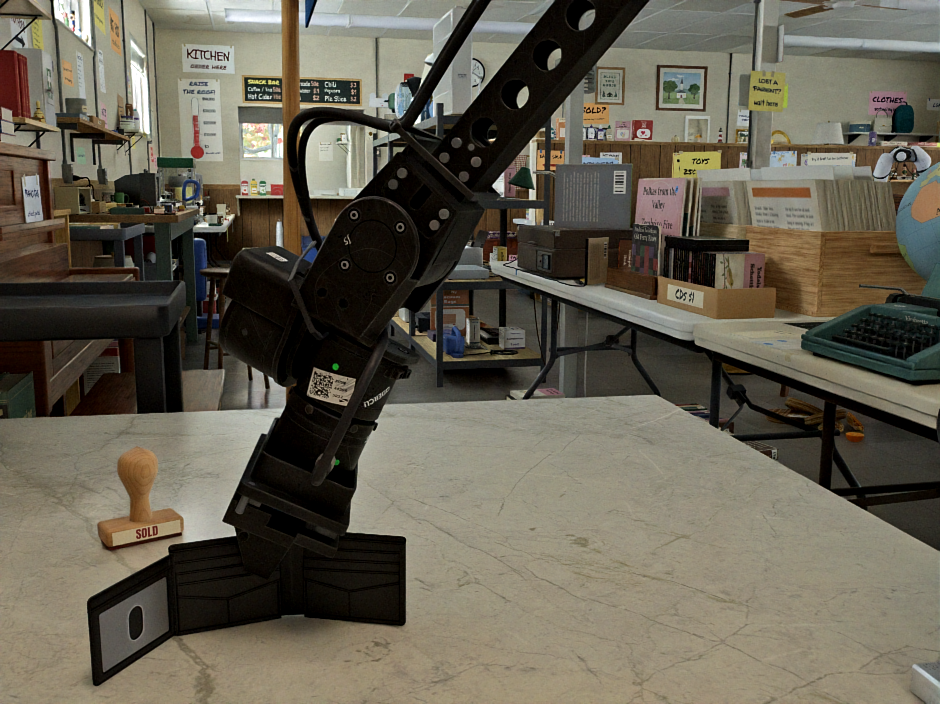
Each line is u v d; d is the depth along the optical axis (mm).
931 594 669
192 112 10465
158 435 1084
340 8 9030
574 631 609
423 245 533
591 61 521
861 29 9991
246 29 10258
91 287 1542
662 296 2421
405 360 573
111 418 1163
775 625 620
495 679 549
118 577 689
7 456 996
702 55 11676
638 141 8899
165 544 753
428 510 837
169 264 4556
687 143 9011
